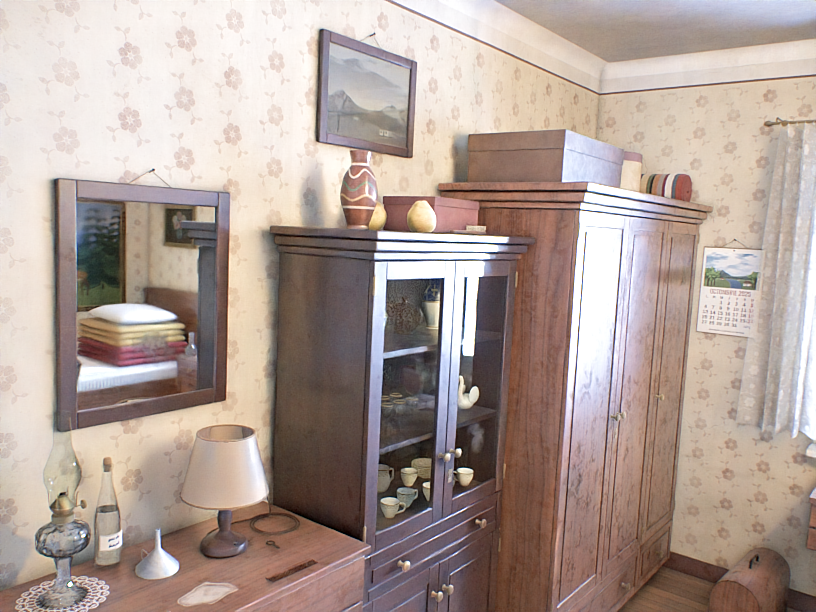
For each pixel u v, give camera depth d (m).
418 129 2.725
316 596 1.826
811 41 3.269
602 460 2.913
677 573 3.814
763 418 3.533
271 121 2.159
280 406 2.243
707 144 3.624
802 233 3.379
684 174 3.487
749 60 3.477
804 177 3.360
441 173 2.872
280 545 1.942
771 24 3.061
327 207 2.385
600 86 3.961
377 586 2.130
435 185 2.849
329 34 2.279
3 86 1.562
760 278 3.499
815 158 3.236
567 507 2.683
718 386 3.658
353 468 2.057
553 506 2.629
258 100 2.113
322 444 2.132
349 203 2.150
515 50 3.219
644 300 3.103
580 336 2.613
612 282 2.798
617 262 2.817
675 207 3.227
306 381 2.161
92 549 1.844
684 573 3.817
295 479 2.218
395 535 2.171
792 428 3.265
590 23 3.165
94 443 1.817
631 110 3.859
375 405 2.028
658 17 3.037
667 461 3.613
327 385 2.104
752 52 3.448
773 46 3.372
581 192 2.462
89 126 1.721
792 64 3.364
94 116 1.728
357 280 2.004
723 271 3.606
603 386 2.838
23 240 1.629
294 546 1.940
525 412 2.679
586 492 2.814
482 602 2.650
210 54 1.966
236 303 2.127
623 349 2.962
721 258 3.609
